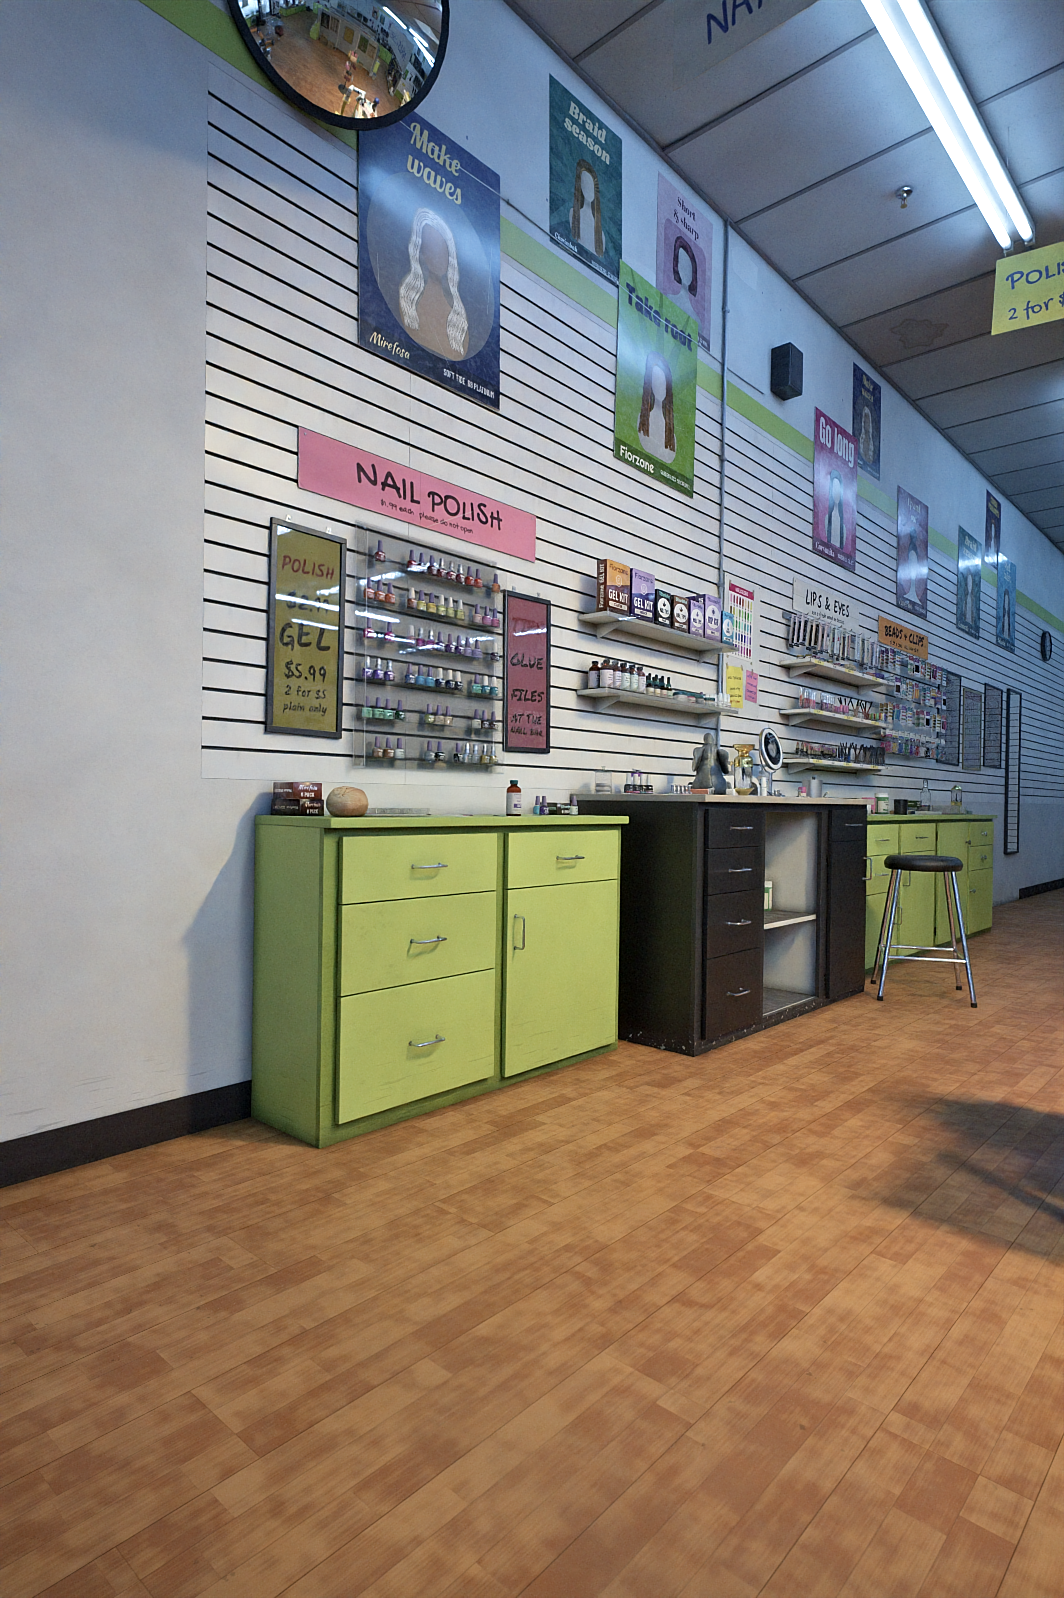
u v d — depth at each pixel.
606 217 3.506
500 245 3.065
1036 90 3.428
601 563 3.346
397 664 2.754
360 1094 2.249
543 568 3.259
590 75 3.375
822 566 5.052
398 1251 1.695
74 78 2.031
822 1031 3.387
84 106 2.048
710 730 4.161
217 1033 2.323
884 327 5.102
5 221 1.929
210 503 2.287
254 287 2.373
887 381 5.738
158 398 2.183
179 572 2.228
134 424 2.140
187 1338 1.416
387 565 2.719
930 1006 3.842
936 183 3.938
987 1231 1.813
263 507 2.401
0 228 1.922
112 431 2.102
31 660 1.978
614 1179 2.031
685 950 3.042
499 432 3.077
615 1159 2.145
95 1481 1.122
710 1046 3.099
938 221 4.184
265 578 2.408
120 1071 2.137
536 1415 1.250
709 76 3.374
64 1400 1.270
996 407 6.105
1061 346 5.293
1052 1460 1.183
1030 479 7.429
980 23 3.142
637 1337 1.435
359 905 2.237
